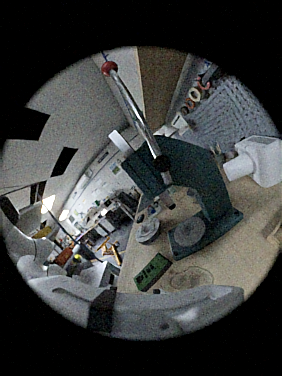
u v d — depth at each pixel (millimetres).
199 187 156
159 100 334
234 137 229
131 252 343
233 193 209
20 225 435
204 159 138
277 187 74
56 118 715
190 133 529
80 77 396
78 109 899
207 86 130
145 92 232
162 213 459
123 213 3732
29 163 802
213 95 161
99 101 1041
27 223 572
